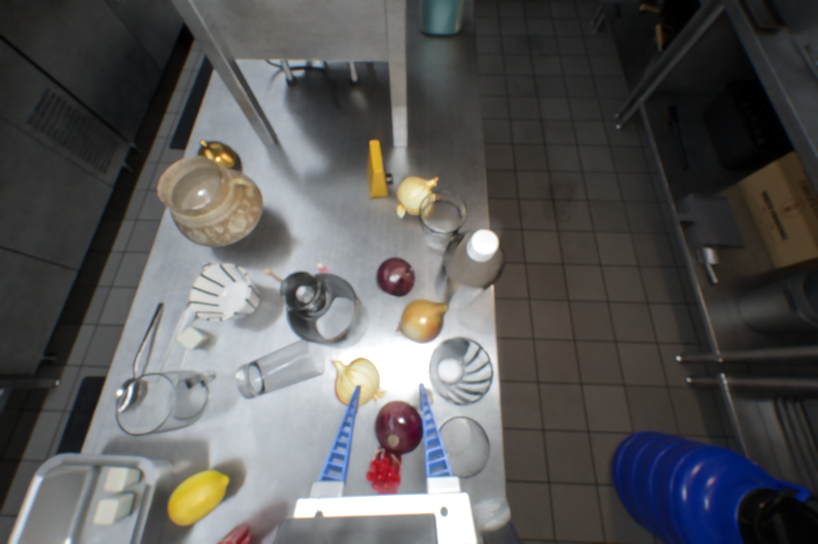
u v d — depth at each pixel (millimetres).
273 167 648
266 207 615
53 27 1272
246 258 577
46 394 1340
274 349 519
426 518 118
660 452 1042
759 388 1062
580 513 1175
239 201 501
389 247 582
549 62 2010
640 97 1624
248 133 680
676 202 1405
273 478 455
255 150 664
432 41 777
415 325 461
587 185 1682
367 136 674
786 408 1040
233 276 532
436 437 256
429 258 574
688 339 1394
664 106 1603
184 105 1911
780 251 1270
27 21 1187
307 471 458
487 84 1948
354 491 449
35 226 1231
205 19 439
